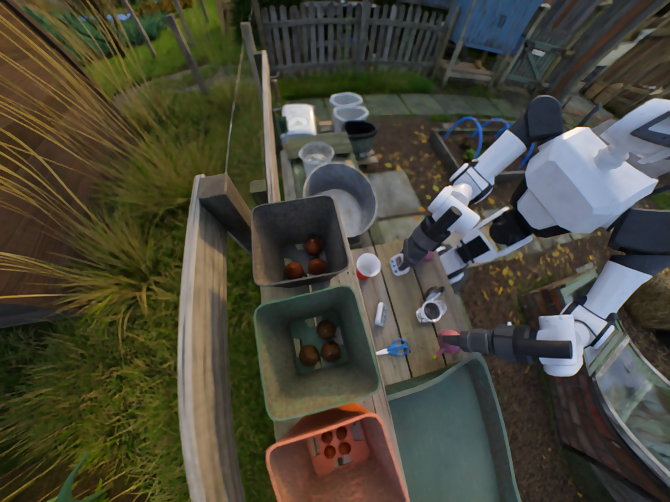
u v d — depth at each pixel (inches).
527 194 20.23
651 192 11.61
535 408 45.78
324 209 12.25
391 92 105.55
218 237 12.22
